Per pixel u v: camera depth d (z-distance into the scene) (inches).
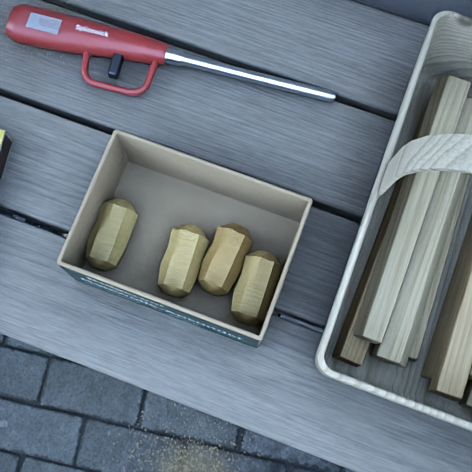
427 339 20.88
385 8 24.57
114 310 21.32
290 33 23.39
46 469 52.69
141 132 22.63
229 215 21.85
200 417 53.44
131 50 22.50
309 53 23.21
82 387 54.03
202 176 20.95
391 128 22.59
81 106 22.86
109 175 20.84
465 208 21.79
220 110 22.78
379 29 23.39
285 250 21.58
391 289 19.89
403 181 21.03
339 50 23.23
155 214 21.88
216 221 21.81
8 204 22.12
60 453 52.96
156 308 20.59
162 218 21.85
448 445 20.34
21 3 23.73
